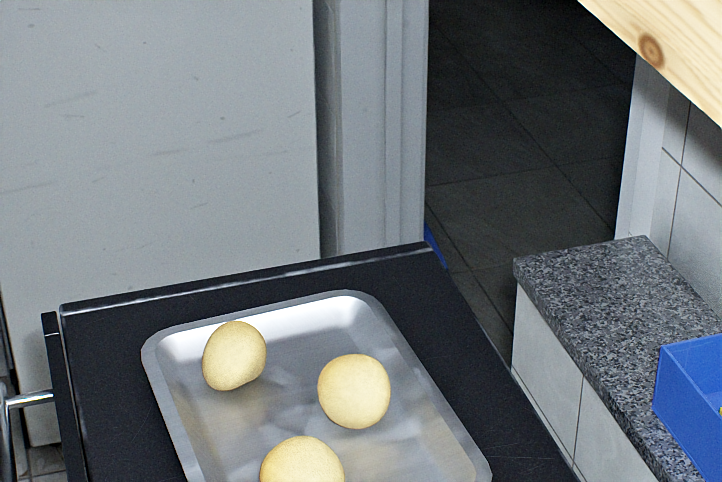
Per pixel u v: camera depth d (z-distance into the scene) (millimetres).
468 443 821
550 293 1082
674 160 1109
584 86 3900
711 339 934
